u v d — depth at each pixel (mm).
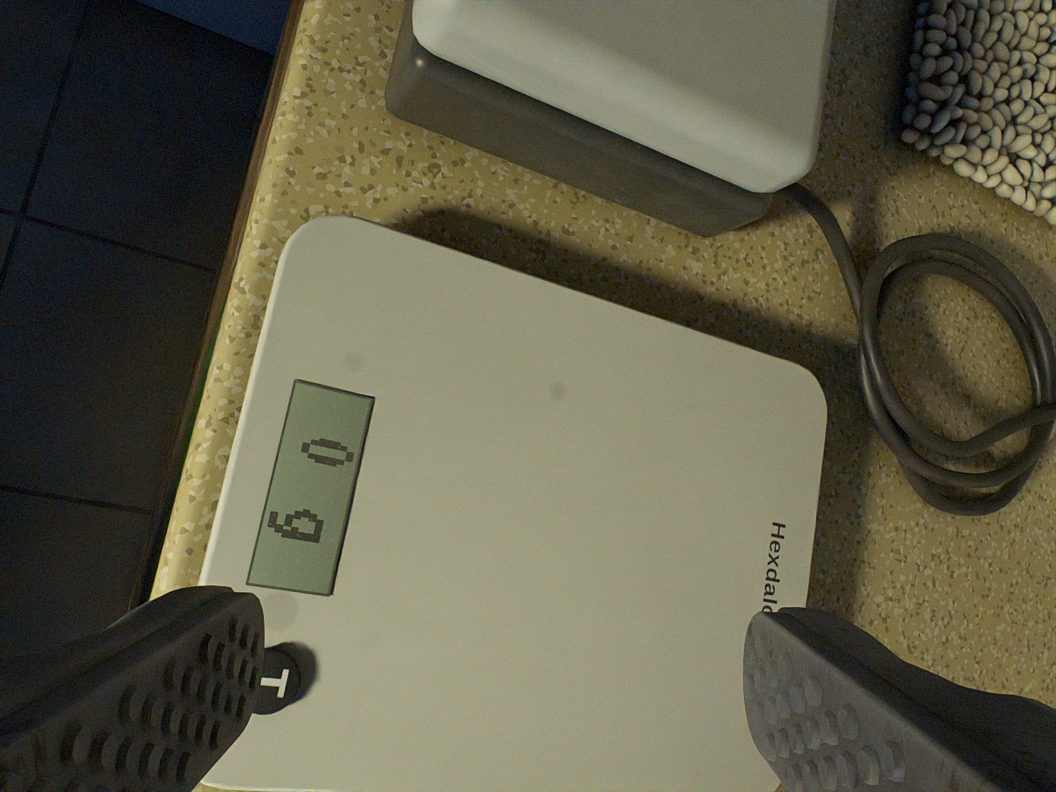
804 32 259
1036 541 401
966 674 371
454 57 228
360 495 242
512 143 271
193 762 80
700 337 302
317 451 238
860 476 354
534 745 259
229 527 226
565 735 264
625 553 279
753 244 340
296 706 229
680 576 288
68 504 1003
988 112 395
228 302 254
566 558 270
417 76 242
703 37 241
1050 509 408
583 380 279
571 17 222
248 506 228
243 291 251
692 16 240
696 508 294
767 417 312
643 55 231
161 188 1082
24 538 981
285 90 266
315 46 267
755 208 289
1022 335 402
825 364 351
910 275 364
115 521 1024
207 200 1106
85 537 1008
